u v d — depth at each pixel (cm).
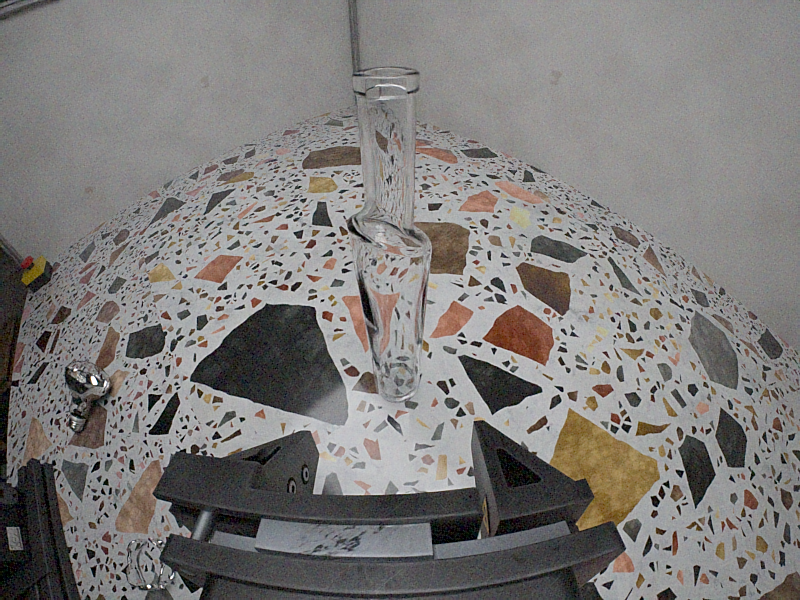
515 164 73.0
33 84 32.1
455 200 61.2
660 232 54.9
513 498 8.1
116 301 45.6
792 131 23.3
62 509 22.0
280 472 8.3
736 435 28.1
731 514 21.6
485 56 61.9
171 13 45.5
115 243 57.6
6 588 11.5
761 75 23.0
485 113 73.5
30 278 45.6
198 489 6.2
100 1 32.3
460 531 6.1
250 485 6.5
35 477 20.5
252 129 85.6
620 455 29.7
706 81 30.8
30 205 44.9
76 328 41.4
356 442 32.7
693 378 35.0
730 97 29.0
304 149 79.3
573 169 64.7
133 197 68.9
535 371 37.8
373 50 84.9
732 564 17.7
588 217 59.4
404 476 30.3
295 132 89.2
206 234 56.5
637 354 38.4
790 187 27.4
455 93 75.9
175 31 49.4
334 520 5.8
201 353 39.3
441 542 6.4
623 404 33.9
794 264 31.4
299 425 33.7
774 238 33.4
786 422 27.2
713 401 32.1
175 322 42.7
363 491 29.2
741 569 17.0
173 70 56.2
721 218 41.4
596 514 25.7
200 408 34.2
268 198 63.5
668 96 37.9
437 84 78.0
